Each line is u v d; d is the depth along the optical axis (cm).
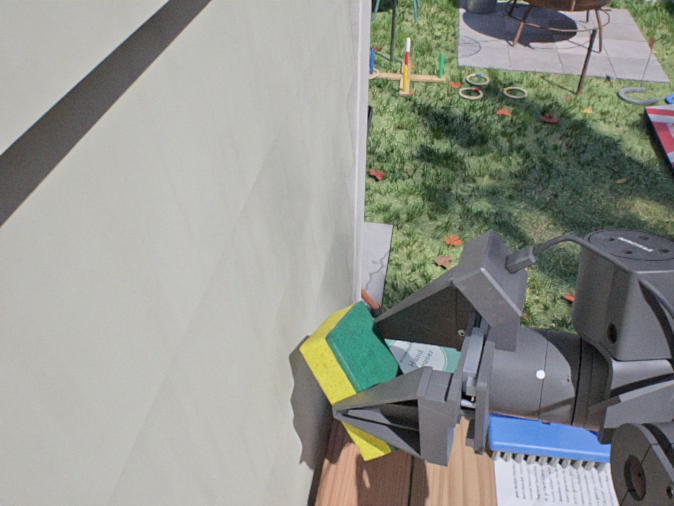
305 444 64.8
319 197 57.7
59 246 16.1
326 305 67.8
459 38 385.1
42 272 15.4
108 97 18.2
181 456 26.5
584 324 37.4
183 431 26.6
